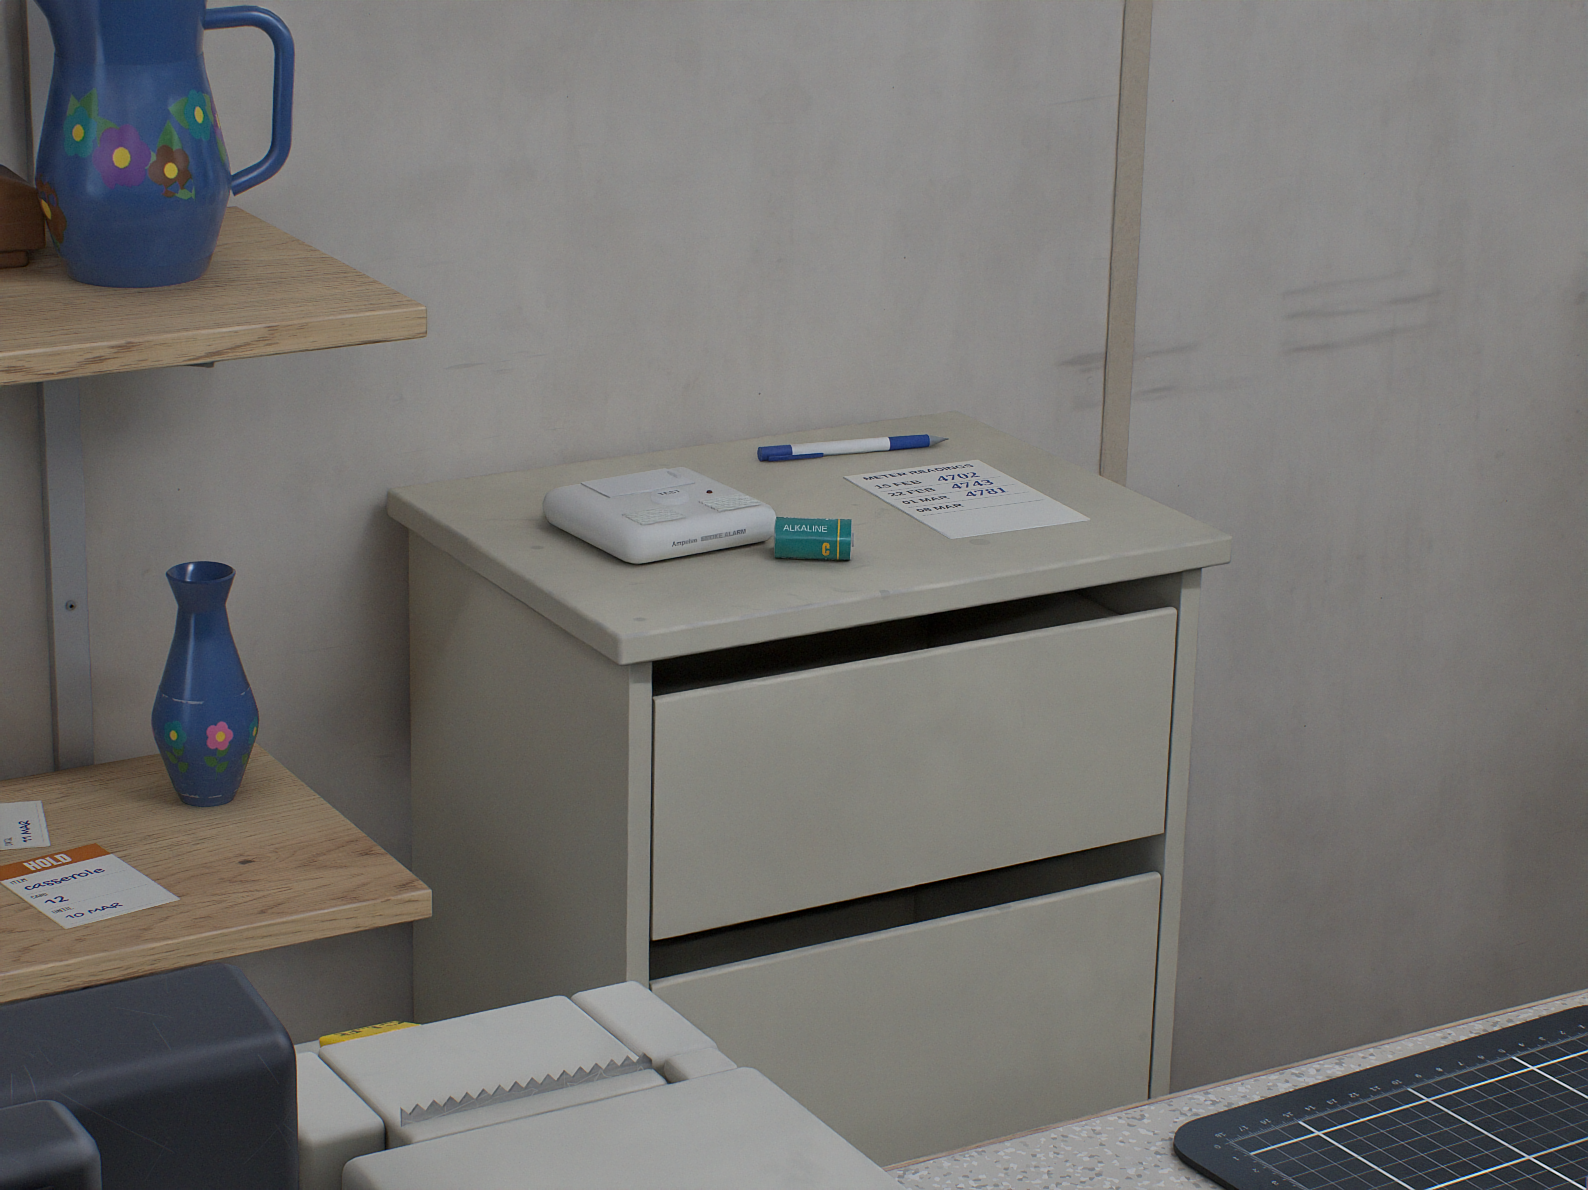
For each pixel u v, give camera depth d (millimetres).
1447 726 3000
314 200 2349
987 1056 2408
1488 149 2840
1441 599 2955
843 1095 2355
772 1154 785
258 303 2070
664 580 2250
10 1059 714
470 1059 830
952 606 2268
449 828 2447
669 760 2210
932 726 2304
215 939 2125
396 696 2487
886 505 2410
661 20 2439
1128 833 2413
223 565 2288
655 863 2227
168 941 2110
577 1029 846
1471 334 2887
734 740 2230
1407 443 2887
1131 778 2401
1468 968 3095
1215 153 2706
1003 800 2351
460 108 2383
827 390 2593
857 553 2311
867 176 2557
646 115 2454
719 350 2537
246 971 2490
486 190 2410
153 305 2060
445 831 2453
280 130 2130
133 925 2129
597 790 2238
